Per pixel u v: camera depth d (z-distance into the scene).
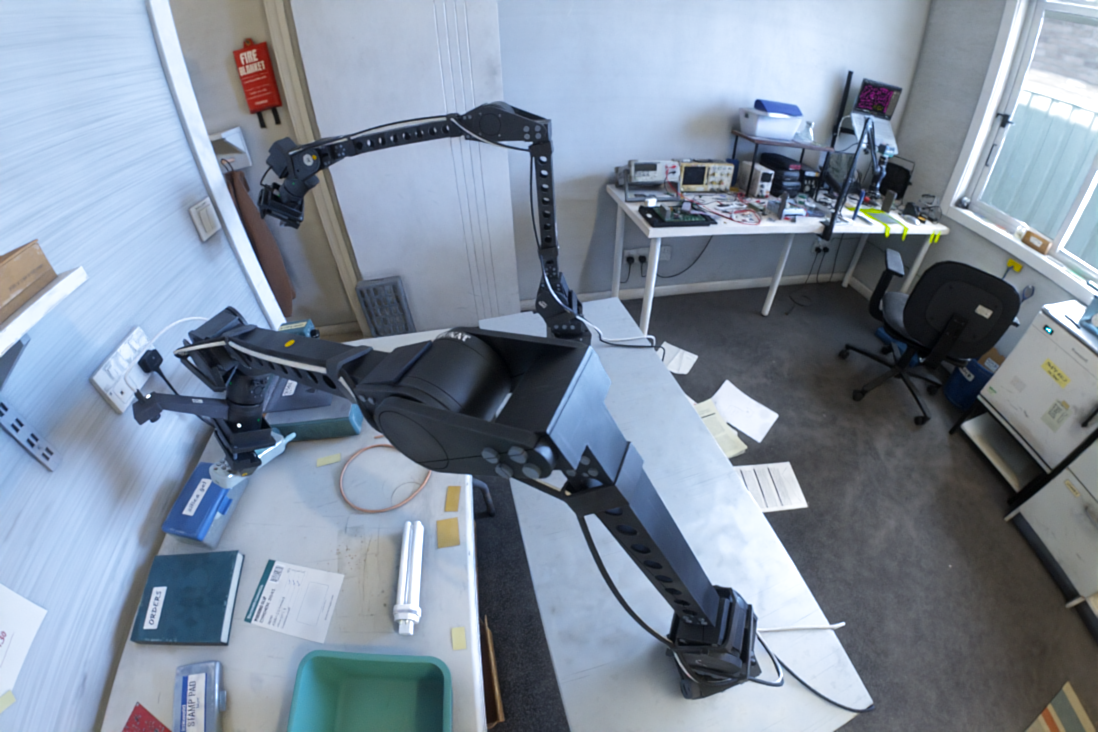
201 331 0.373
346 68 1.270
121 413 0.491
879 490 1.287
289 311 1.844
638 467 0.242
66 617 0.294
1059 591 0.778
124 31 0.432
